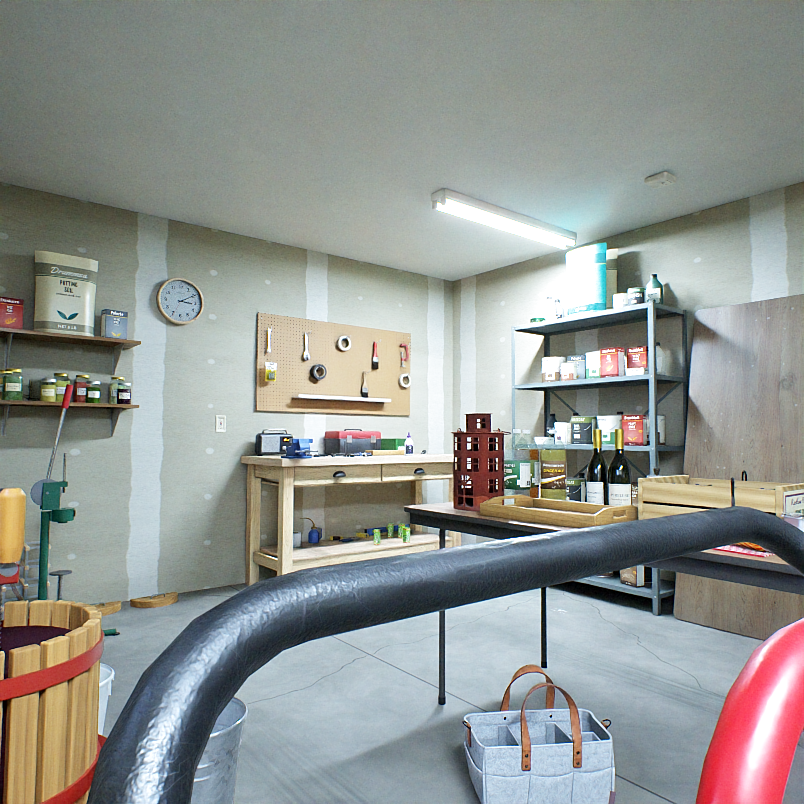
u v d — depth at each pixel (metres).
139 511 3.847
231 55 2.293
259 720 2.205
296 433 4.552
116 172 3.323
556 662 2.790
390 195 3.618
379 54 2.282
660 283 3.831
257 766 1.898
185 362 4.063
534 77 2.422
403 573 0.205
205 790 1.575
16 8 2.047
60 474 3.585
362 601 0.192
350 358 4.847
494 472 2.351
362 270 4.983
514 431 2.604
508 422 5.007
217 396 4.189
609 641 3.082
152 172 3.320
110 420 3.759
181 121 2.778
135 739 0.135
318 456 4.102
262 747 2.014
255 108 2.664
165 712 0.141
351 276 4.913
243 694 2.425
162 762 0.133
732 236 3.672
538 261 4.827
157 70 2.391
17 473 3.453
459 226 4.144
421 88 2.503
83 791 1.001
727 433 3.458
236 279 4.308
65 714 0.970
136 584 3.819
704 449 3.539
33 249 3.545
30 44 2.236
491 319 5.202
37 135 2.917
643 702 2.374
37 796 0.937
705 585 3.371
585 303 4.082
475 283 5.370
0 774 0.911
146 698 0.144
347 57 2.301
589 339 4.431
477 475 2.339
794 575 1.391
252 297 4.377
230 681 0.156
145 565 3.857
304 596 0.180
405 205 3.773
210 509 4.128
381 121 2.768
